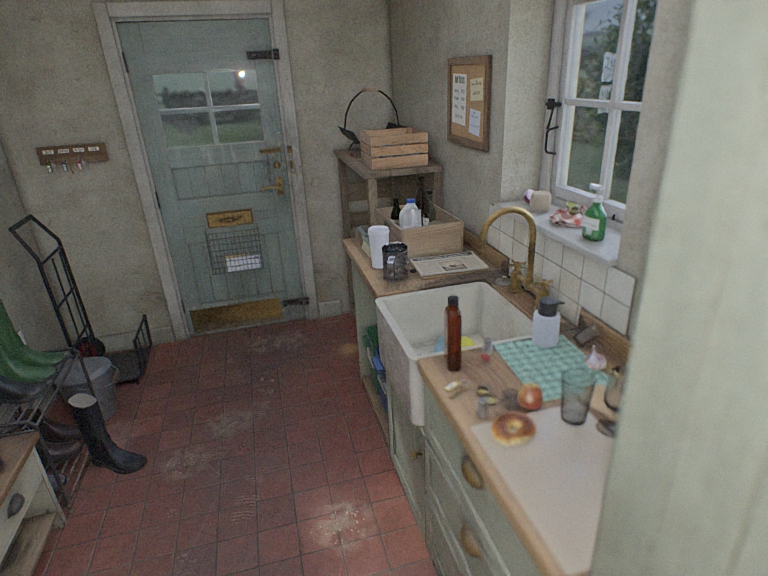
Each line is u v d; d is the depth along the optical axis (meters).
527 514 0.939
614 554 0.715
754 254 0.443
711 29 0.451
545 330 1.435
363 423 2.578
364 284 2.651
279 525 2.021
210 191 3.181
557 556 0.857
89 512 2.129
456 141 2.291
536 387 1.202
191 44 2.835
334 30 2.996
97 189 2.993
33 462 1.890
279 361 3.173
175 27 2.784
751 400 0.467
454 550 1.447
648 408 0.603
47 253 3.057
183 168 3.087
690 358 0.529
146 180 3.030
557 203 1.910
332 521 2.026
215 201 3.202
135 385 3.001
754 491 0.479
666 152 1.163
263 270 3.477
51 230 3.013
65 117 2.809
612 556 0.721
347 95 3.159
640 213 1.271
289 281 3.546
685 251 0.515
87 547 1.968
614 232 1.589
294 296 3.601
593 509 0.943
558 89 1.818
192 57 2.861
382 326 1.806
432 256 2.202
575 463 1.052
